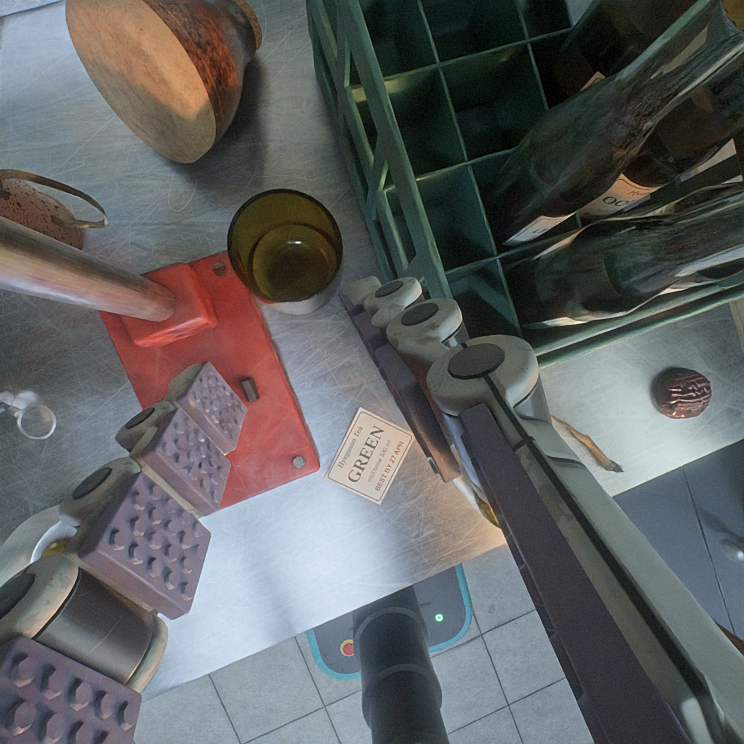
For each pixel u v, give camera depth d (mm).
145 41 216
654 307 267
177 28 226
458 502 357
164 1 224
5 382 307
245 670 1226
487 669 1324
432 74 271
